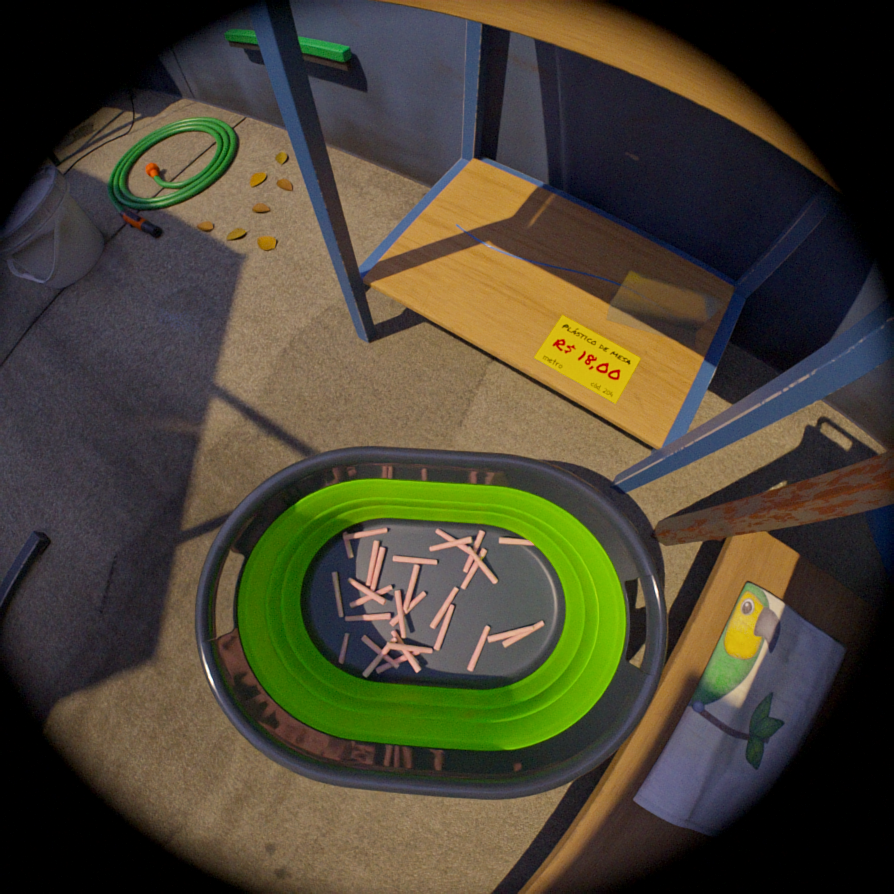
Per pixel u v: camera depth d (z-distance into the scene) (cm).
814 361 33.2
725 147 56.9
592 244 75.2
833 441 81.7
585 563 62.6
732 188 61.8
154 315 94.9
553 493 57.5
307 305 94.1
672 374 67.2
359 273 72.3
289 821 64.6
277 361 90.1
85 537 79.8
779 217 60.4
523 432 84.1
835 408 83.3
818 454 81.0
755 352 86.5
